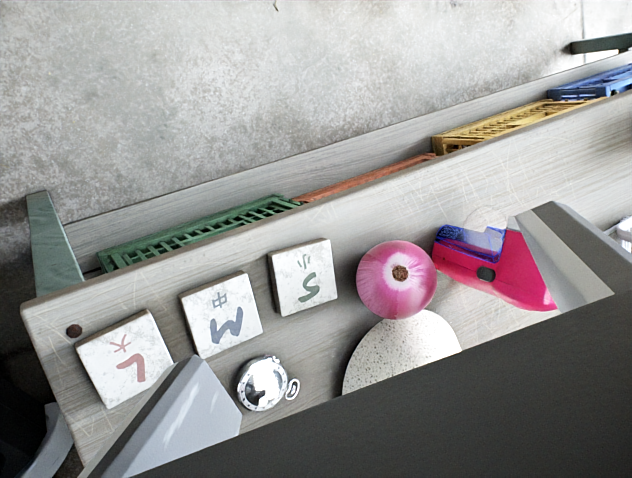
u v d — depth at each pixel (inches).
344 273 21.14
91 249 38.57
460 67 60.46
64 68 42.84
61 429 41.62
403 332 21.13
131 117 45.70
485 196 23.80
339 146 46.23
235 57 48.82
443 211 22.87
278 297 19.43
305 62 51.95
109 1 43.46
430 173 22.20
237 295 18.61
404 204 21.88
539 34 64.92
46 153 43.32
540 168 25.03
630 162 27.90
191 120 47.99
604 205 27.57
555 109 51.69
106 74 44.27
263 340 20.02
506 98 53.84
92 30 43.27
